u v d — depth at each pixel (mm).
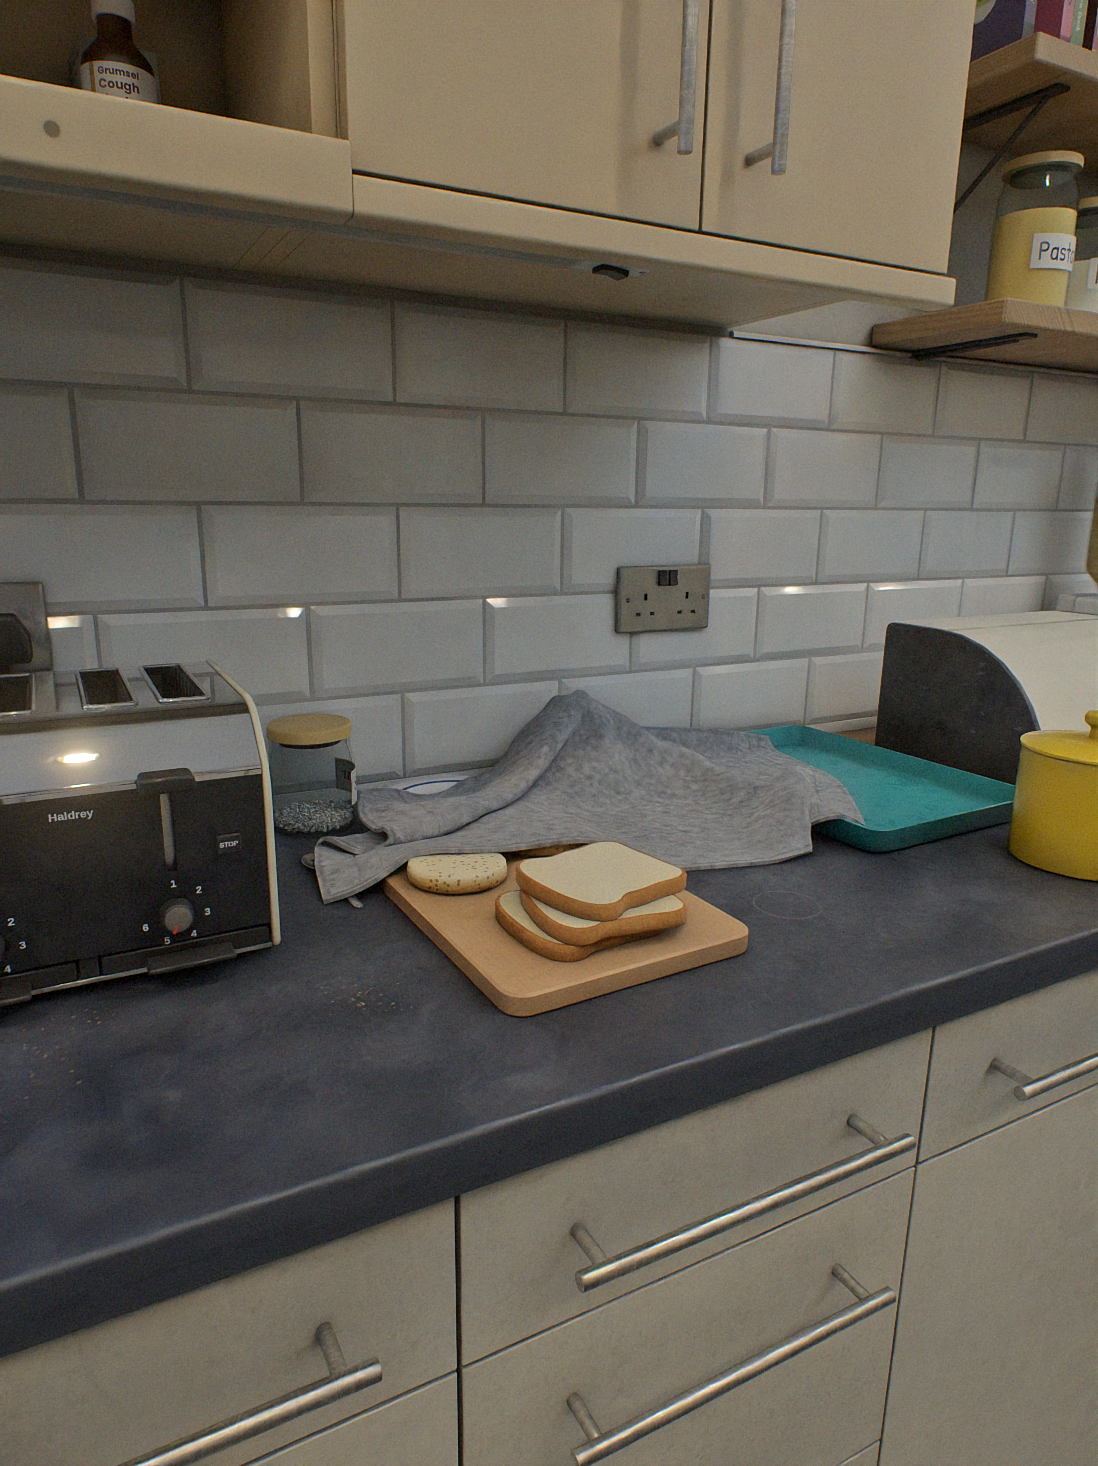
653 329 1152
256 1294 504
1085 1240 940
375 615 1063
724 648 1310
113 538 921
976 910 818
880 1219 763
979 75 1130
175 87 852
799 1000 666
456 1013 644
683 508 1231
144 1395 486
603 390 1134
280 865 899
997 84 1132
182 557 954
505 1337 597
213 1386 504
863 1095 716
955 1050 760
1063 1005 822
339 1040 611
